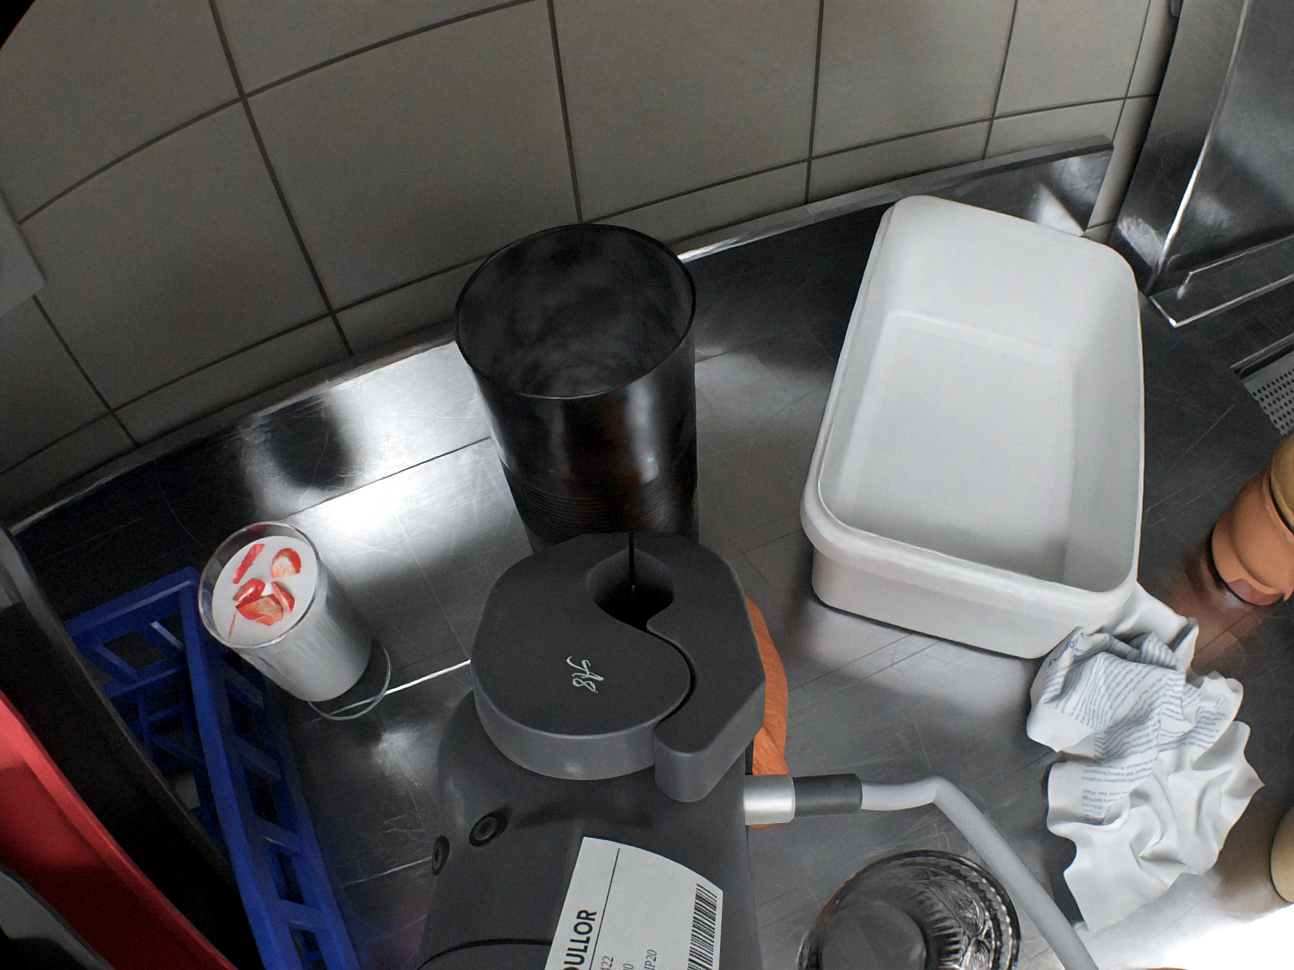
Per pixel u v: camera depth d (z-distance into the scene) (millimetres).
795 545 516
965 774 436
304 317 449
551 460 366
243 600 380
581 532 417
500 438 376
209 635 396
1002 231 530
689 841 148
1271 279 642
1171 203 570
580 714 162
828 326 609
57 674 281
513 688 170
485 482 547
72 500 435
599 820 145
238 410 460
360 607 502
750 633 190
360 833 428
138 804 316
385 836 427
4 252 301
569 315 427
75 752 296
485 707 168
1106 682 426
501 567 514
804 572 506
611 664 179
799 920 400
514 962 115
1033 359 587
